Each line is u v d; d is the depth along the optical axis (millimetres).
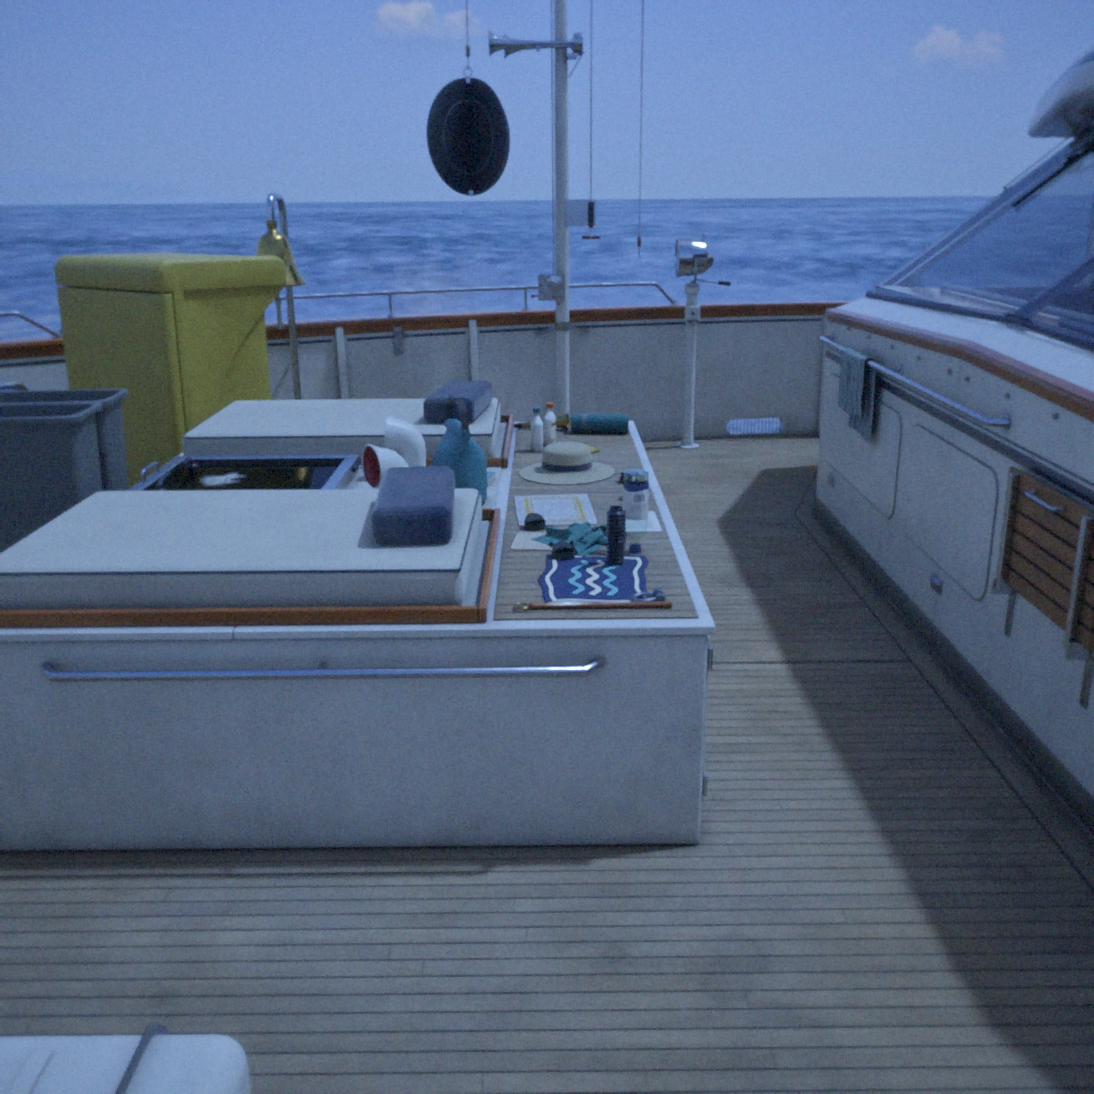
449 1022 2113
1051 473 2889
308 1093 1948
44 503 3592
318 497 3117
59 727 2573
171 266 4572
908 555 4047
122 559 2589
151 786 2623
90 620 2504
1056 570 2789
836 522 5044
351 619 2506
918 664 3707
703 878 2553
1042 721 2960
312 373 6241
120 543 2711
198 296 4723
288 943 2343
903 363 4082
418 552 2621
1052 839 2694
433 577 2529
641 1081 1968
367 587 2536
